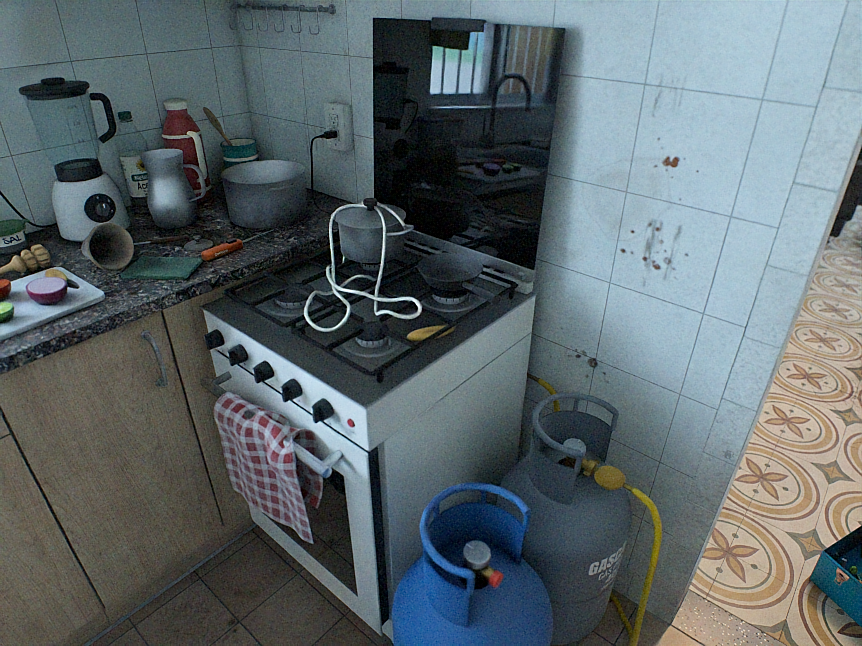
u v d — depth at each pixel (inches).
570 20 40.68
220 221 59.61
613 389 51.32
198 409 53.60
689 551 52.95
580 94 42.46
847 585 57.92
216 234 56.49
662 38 37.17
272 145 70.75
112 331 44.48
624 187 43.13
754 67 34.37
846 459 79.72
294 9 56.37
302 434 43.19
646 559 56.87
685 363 45.58
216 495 59.09
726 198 38.59
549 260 50.36
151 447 50.93
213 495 58.77
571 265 49.06
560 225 48.20
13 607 45.35
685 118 38.27
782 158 35.37
